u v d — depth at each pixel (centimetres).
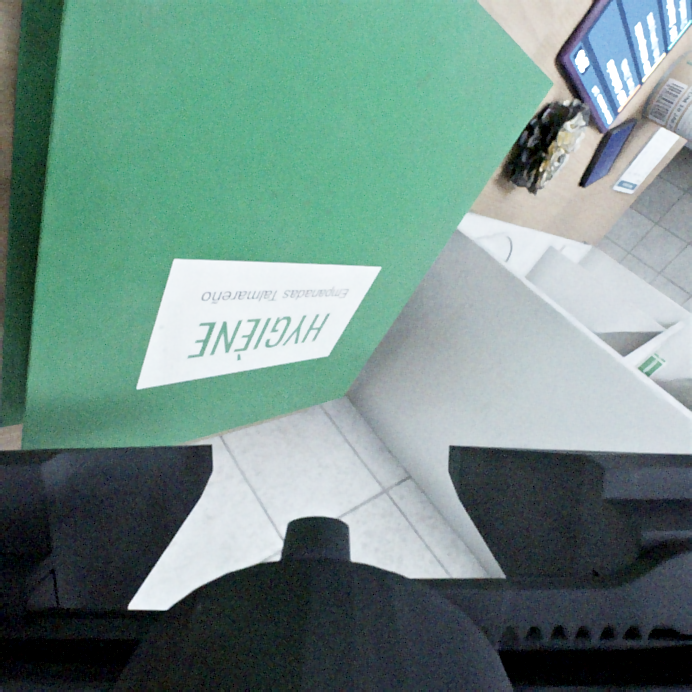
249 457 45.8
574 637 7.2
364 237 28.1
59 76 13.0
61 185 15.1
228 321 25.8
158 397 26.8
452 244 47.7
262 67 16.5
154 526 11.7
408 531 48.3
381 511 48.6
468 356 47.8
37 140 17.6
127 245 18.3
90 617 7.7
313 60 17.5
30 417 21.6
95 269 18.2
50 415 22.4
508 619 6.7
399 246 31.4
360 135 21.8
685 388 96.6
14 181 18.2
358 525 45.8
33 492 7.9
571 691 6.2
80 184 15.5
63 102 13.5
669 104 63.6
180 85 15.2
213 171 18.3
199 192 18.6
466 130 26.6
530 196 65.1
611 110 59.1
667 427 36.1
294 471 47.2
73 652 7.2
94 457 9.3
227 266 22.6
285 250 24.5
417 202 28.9
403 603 5.1
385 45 19.0
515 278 43.4
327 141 20.9
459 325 48.2
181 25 13.9
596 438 39.9
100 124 14.5
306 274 27.1
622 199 94.1
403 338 53.5
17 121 16.8
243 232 21.7
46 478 7.9
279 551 39.6
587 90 51.7
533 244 80.2
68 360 20.6
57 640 7.1
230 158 18.4
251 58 16.0
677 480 7.8
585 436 40.5
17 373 24.9
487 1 26.9
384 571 5.6
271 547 39.5
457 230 47.1
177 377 26.5
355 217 26.2
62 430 23.7
